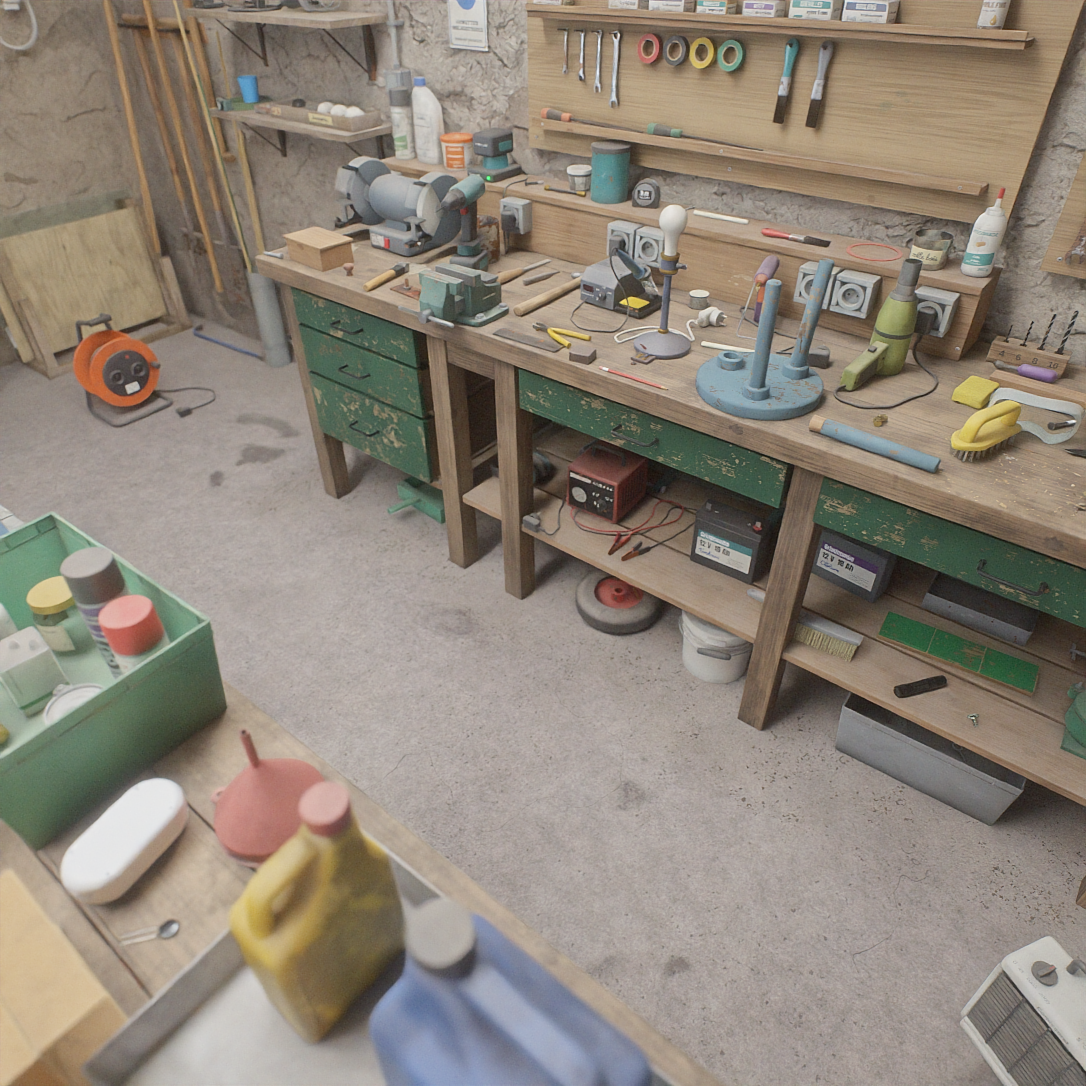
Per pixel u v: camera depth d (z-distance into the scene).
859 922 1.660
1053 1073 1.313
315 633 2.351
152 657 0.952
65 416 3.403
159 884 0.905
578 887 1.726
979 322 1.770
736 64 1.839
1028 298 1.764
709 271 2.022
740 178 1.991
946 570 1.475
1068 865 1.753
